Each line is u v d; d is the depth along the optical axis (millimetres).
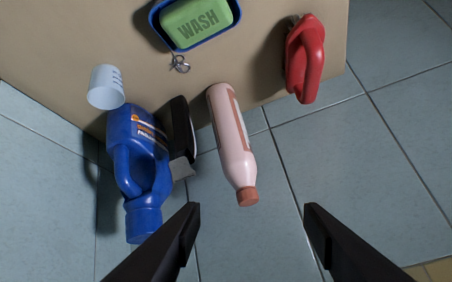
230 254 494
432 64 541
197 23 359
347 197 478
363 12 649
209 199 554
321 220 99
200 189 569
